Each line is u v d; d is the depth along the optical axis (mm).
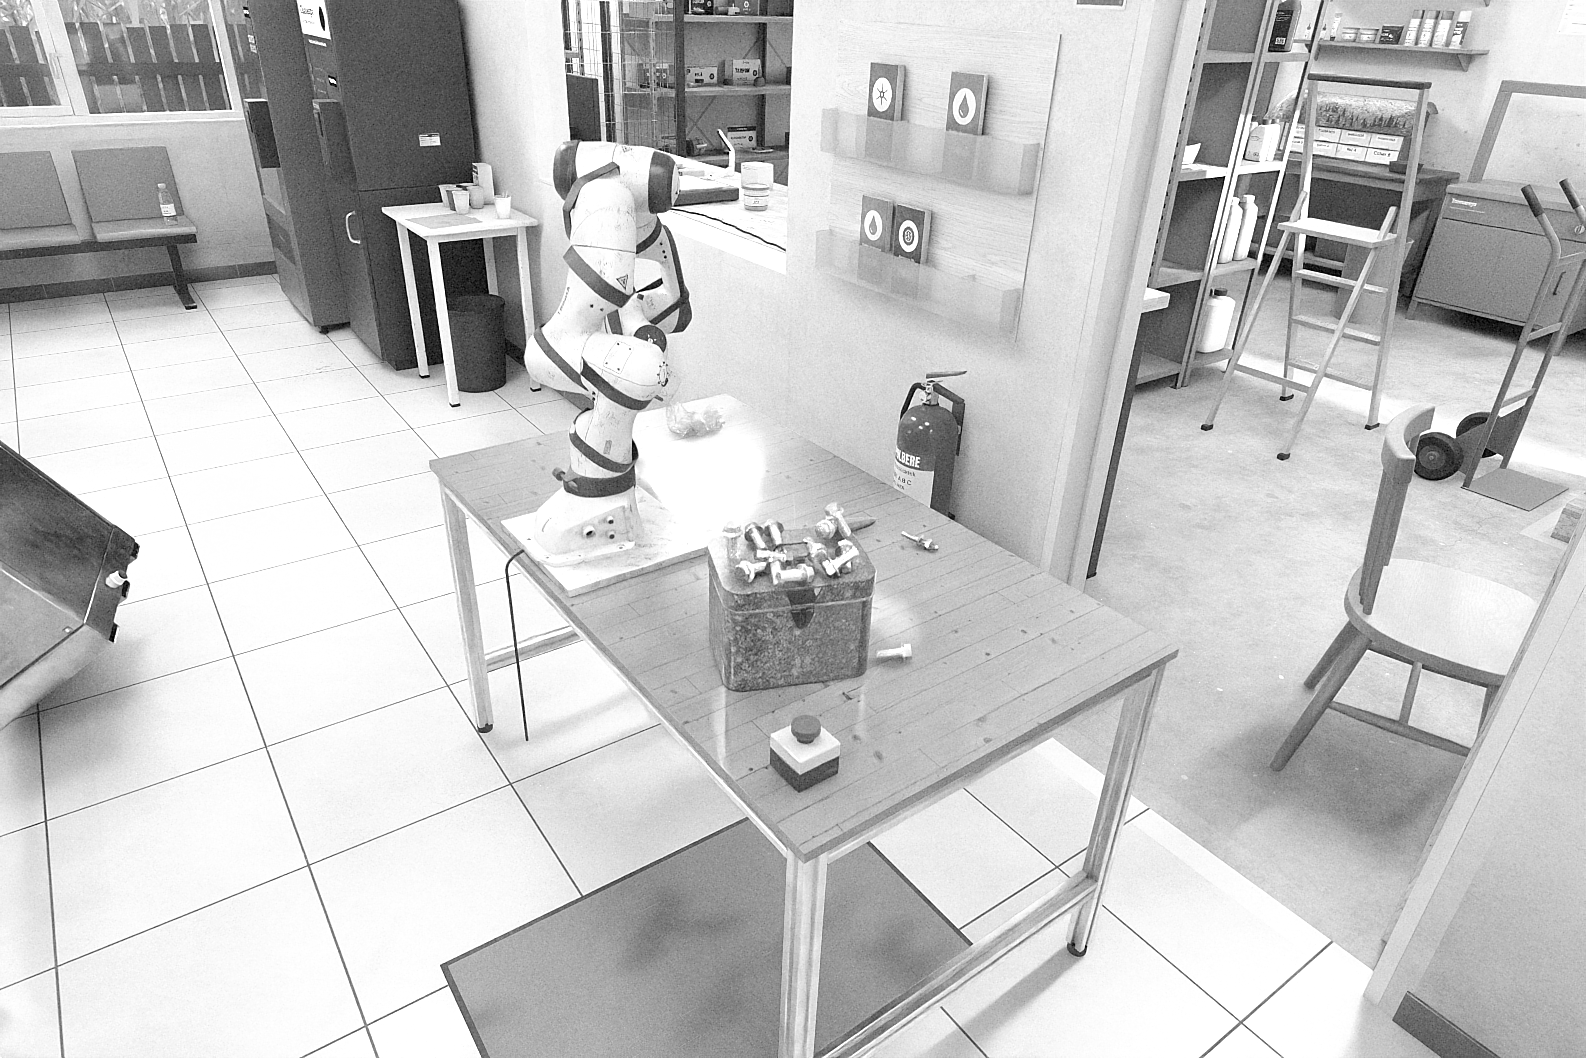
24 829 2176
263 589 3051
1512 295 5678
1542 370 3954
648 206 1702
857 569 1470
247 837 2176
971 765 1372
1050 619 1689
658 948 1954
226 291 5867
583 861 2147
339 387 4563
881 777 1335
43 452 3855
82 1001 1819
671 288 2021
